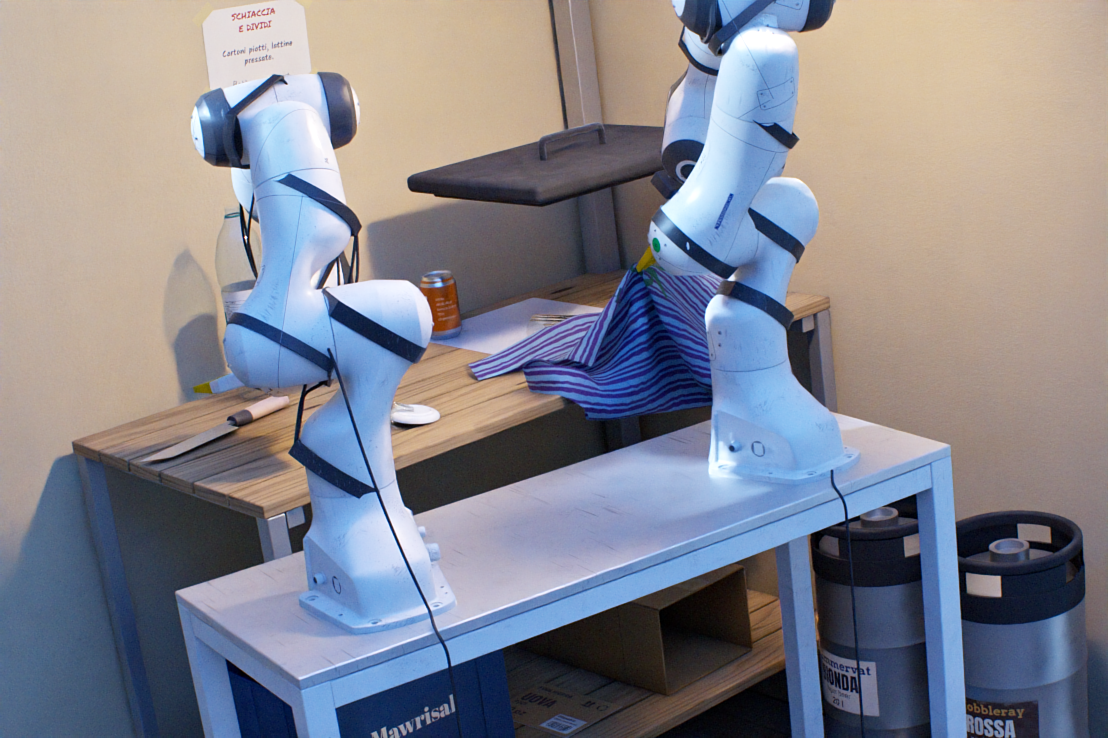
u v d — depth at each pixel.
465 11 3.667
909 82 3.247
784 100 2.555
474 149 3.724
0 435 3.154
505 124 3.765
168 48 3.267
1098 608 3.240
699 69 2.773
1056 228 3.100
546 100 3.824
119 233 3.253
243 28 3.355
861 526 3.295
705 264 2.656
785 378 2.745
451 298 3.513
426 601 2.363
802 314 3.451
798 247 2.719
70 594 3.276
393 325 2.381
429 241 3.683
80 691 3.310
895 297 3.404
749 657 3.559
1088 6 2.934
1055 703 3.036
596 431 4.023
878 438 2.816
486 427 3.013
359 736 3.098
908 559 3.193
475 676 3.247
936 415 3.405
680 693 3.452
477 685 3.252
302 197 2.394
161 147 3.284
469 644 2.373
